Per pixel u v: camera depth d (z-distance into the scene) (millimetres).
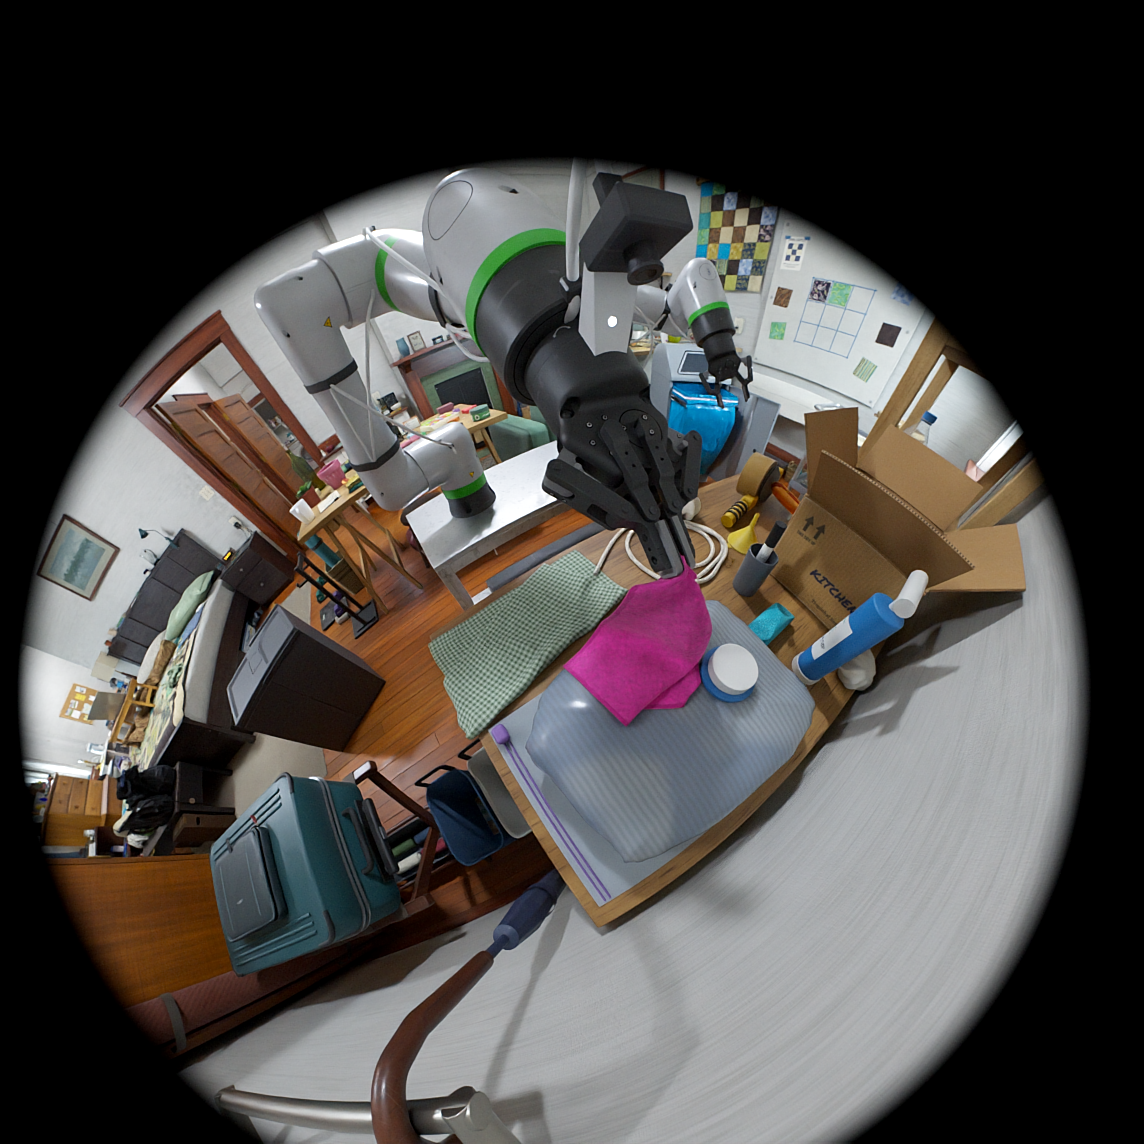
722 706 257
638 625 250
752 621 384
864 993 52
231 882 323
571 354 90
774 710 247
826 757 289
